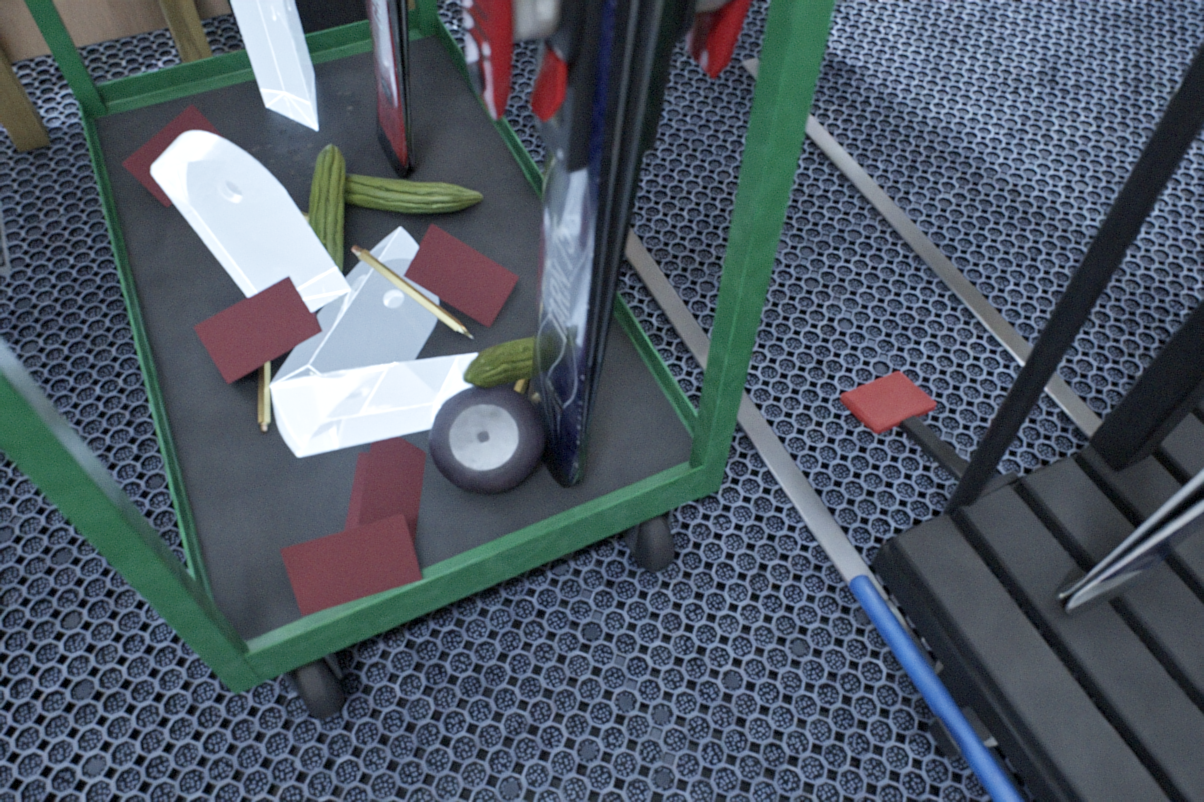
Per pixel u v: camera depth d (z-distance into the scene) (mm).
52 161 1397
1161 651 755
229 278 984
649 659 956
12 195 1340
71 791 870
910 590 798
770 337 1220
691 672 955
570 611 991
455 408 803
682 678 951
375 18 976
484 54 497
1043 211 1365
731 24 540
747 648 971
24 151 1404
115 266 1264
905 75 1557
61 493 493
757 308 662
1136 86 1554
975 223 1348
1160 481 843
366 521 769
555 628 979
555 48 512
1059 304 635
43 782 879
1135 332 1232
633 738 909
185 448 858
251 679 747
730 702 947
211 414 881
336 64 1208
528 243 1024
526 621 977
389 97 1031
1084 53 1612
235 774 887
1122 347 1216
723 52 555
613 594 997
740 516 1062
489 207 1056
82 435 1103
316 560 757
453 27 1608
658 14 492
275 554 797
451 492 837
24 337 1193
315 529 812
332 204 980
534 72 1547
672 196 1371
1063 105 1525
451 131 1133
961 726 741
